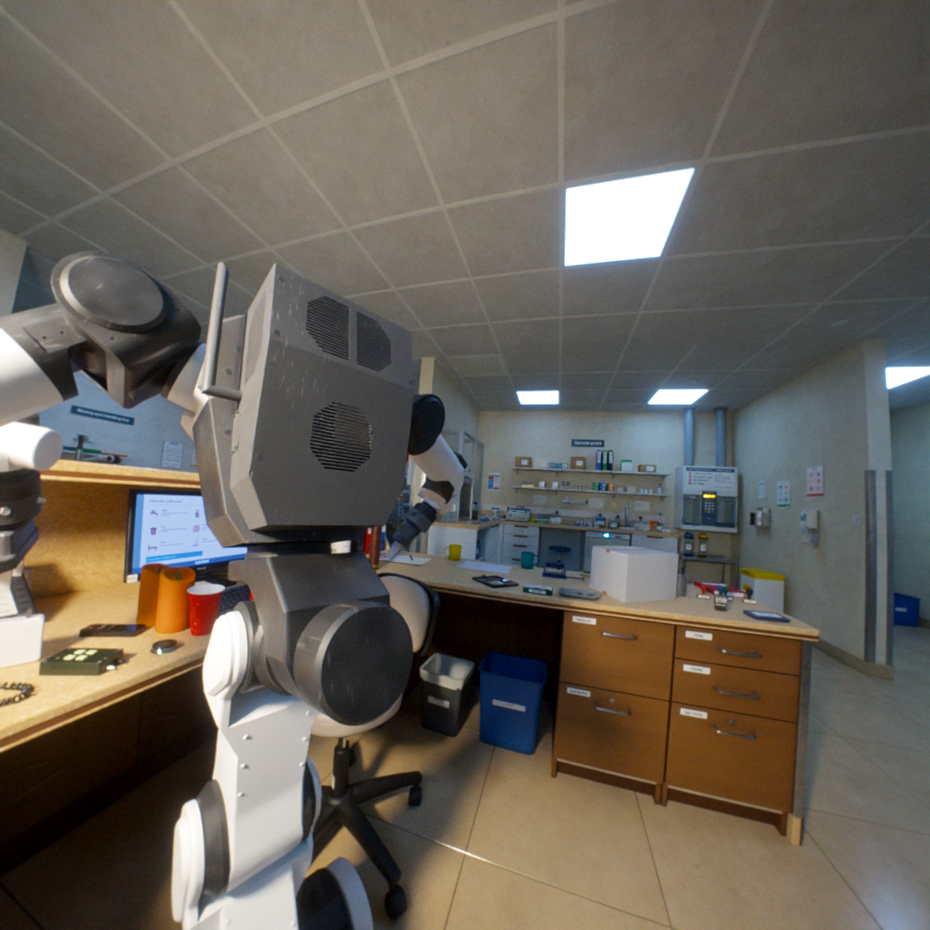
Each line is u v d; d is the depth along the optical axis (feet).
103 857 2.804
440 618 6.865
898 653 8.723
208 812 1.414
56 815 2.885
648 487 15.721
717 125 3.812
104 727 3.278
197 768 3.925
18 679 1.685
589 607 4.225
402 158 4.638
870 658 7.396
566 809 3.786
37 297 8.796
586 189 4.898
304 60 3.505
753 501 12.835
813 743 5.014
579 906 2.768
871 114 3.478
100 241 6.532
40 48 3.390
